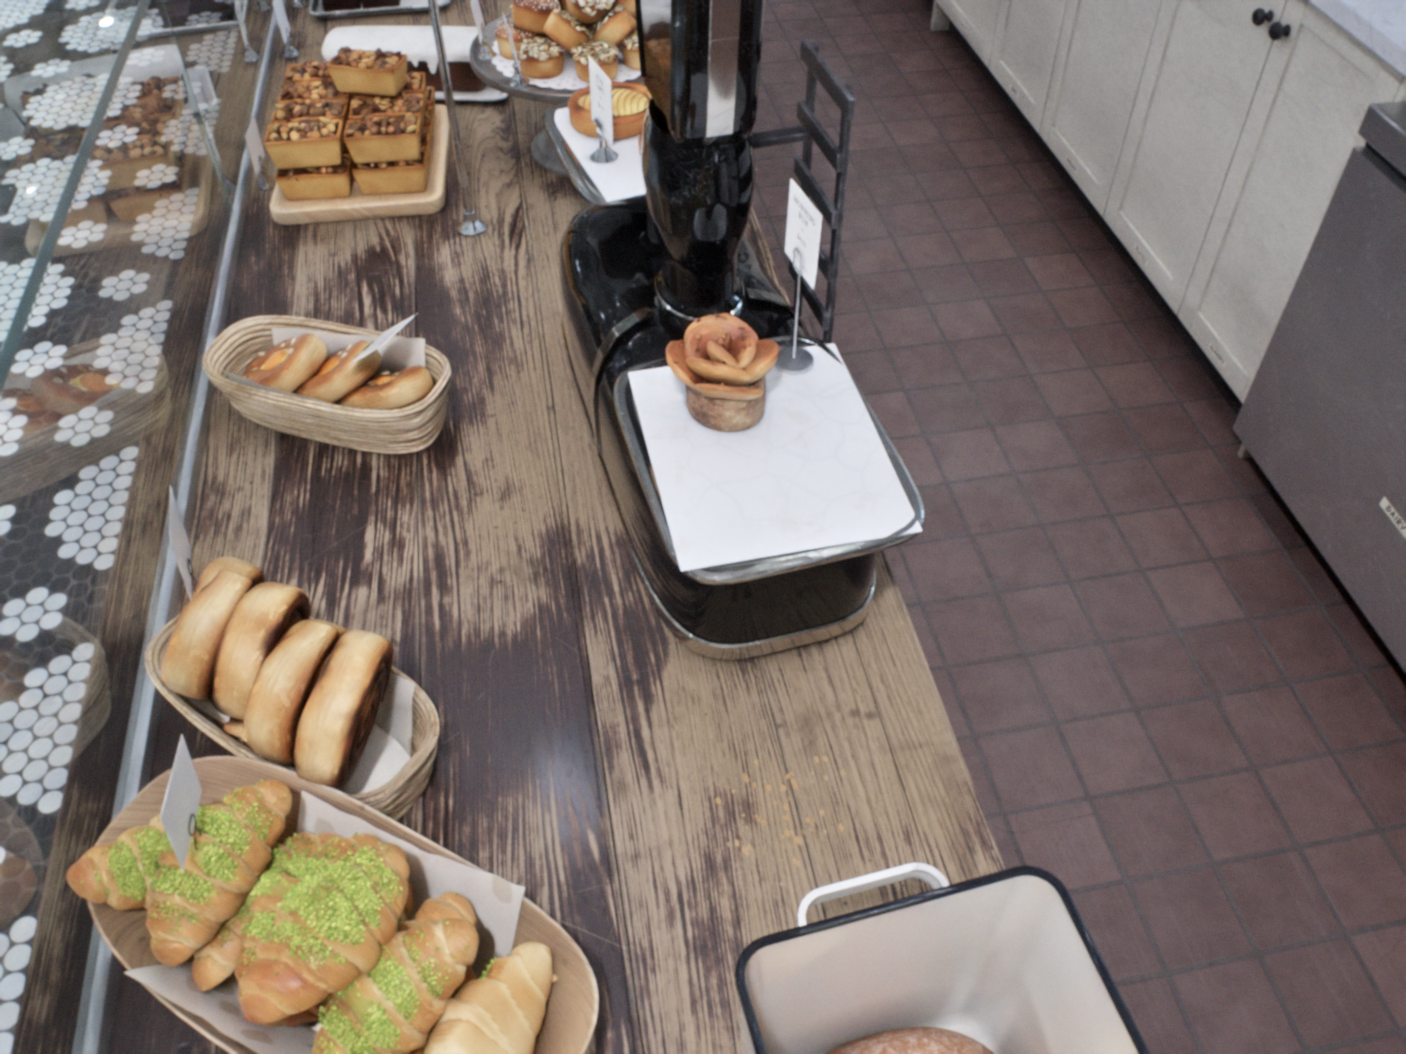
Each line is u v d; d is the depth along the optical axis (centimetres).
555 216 166.4
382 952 76.0
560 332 147.9
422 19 213.0
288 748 92.5
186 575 93.5
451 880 88.5
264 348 138.8
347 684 88.9
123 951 83.0
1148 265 272.6
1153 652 211.3
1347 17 188.9
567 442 133.8
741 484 97.0
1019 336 275.0
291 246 161.9
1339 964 171.1
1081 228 306.7
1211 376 263.2
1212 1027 165.1
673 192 102.3
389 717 103.7
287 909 75.0
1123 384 262.9
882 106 353.1
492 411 137.6
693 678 111.1
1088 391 261.3
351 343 135.6
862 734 106.7
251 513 126.4
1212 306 249.8
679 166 100.4
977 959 80.7
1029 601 219.7
